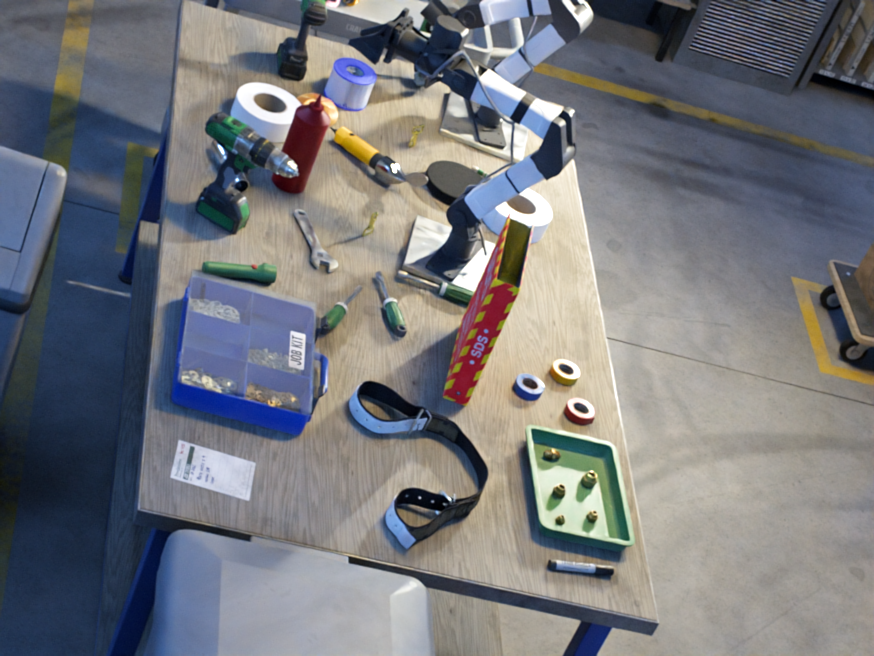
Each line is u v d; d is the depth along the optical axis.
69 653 4.461
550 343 4.521
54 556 4.662
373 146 4.887
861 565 5.665
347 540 3.817
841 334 6.547
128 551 4.454
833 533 5.732
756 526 5.636
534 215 4.795
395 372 4.252
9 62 6.108
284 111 4.766
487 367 4.374
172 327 4.115
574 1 4.904
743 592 5.402
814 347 6.433
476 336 4.145
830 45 7.741
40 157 5.800
